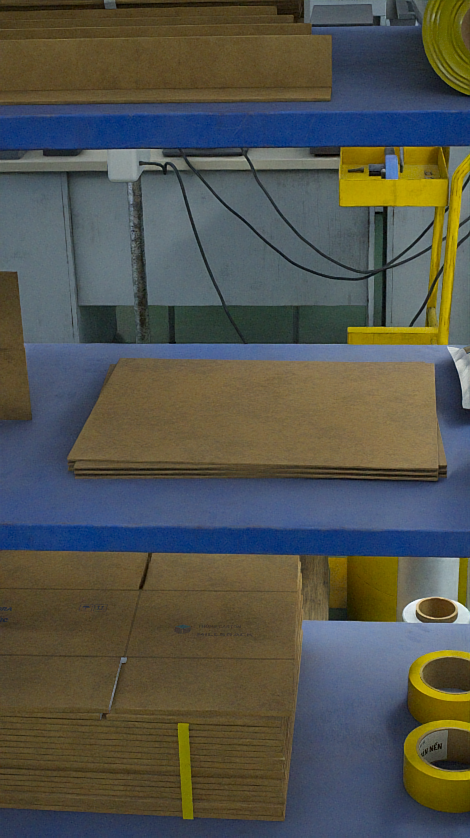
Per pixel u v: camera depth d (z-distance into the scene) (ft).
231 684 5.038
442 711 5.481
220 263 12.768
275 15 4.338
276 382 5.221
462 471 4.609
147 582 5.726
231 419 4.915
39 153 12.669
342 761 5.365
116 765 5.015
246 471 4.595
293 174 12.360
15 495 4.541
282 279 12.781
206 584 5.698
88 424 4.911
